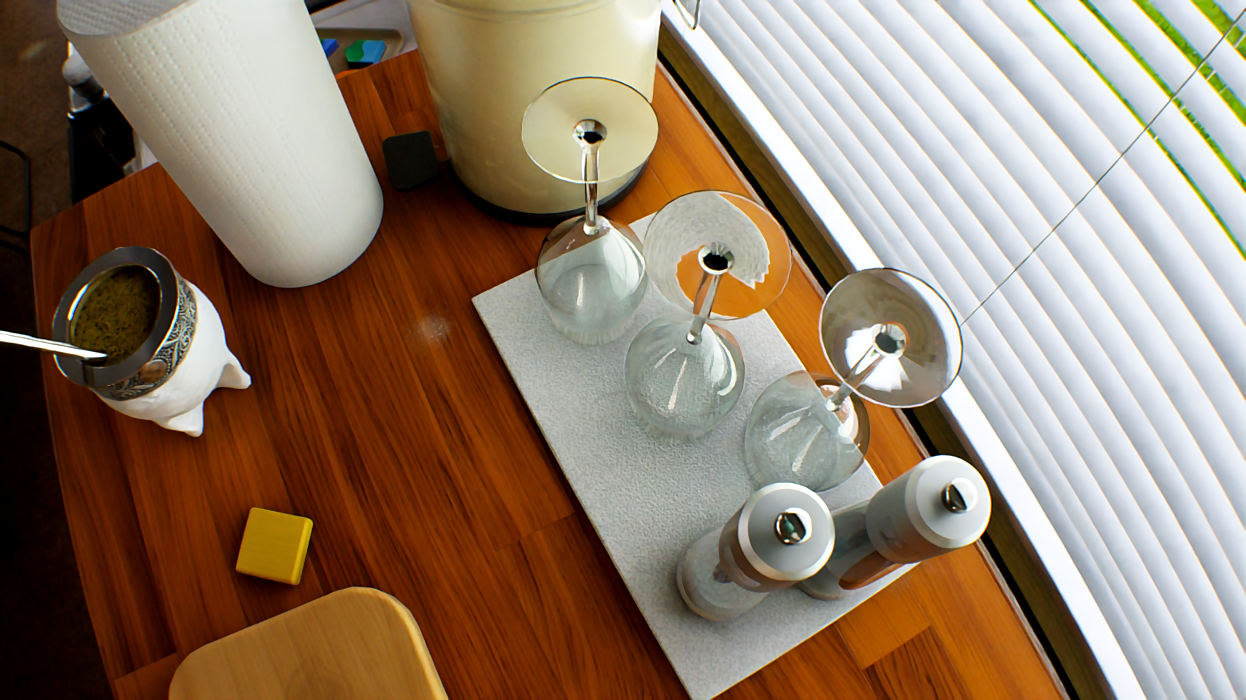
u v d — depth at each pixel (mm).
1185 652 345
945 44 338
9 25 2286
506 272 535
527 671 433
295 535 445
